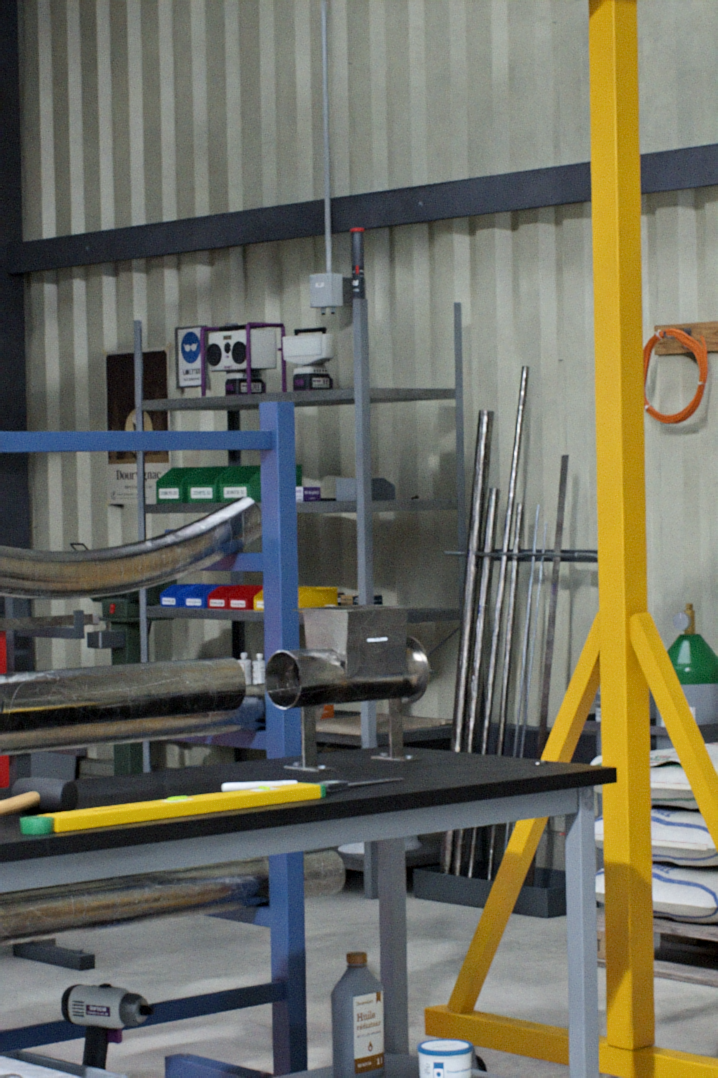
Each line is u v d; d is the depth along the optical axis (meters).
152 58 10.121
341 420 9.364
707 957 7.341
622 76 5.246
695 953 7.395
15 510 10.733
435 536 9.068
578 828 4.860
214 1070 5.850
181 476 9.366
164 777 4.851
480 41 8.771
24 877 4.071
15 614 7.526
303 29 9.483
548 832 8.482
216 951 7.587
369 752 5.219
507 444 8.762
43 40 10.688
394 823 4.566
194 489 9.128
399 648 4.999
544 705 8.268
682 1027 6.424
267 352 9.111
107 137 10.396
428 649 9.081
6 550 5.351
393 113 9.103
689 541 8.164
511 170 8.737
